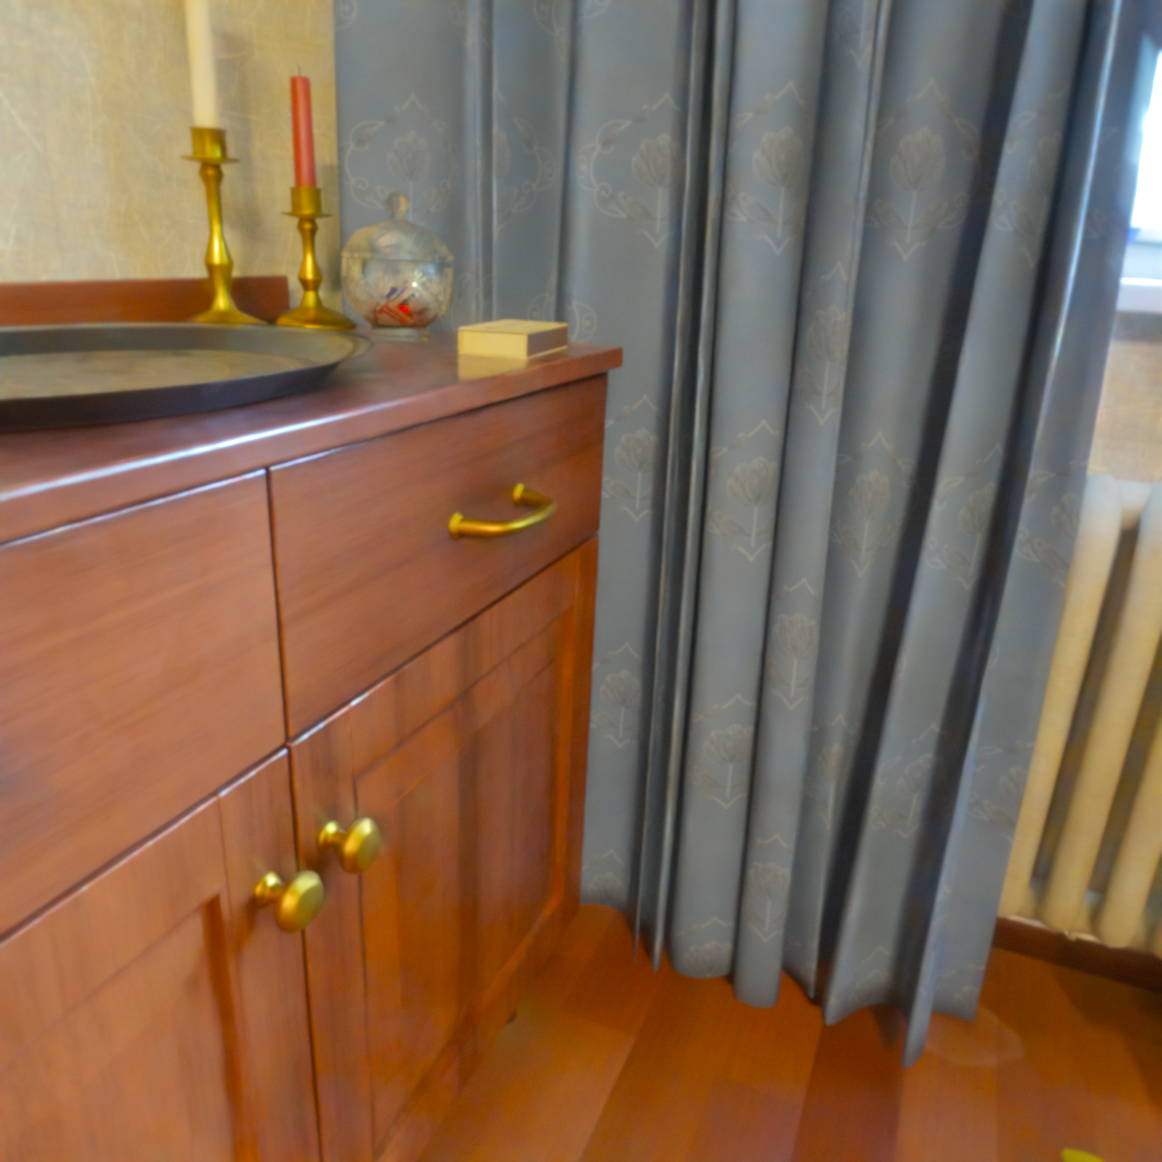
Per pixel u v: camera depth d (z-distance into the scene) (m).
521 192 0.975
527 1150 0.971
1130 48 0.765
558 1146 0.977
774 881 1.051
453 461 0.649
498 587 0.751
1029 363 0.862
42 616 0.369
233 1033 0.536
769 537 0.971
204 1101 0.524
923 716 0.961
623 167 0.934
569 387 0.812
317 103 1.031
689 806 1.079
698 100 0.861
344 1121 0.670
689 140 0.850
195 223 0.904
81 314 0.777
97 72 0.780
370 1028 0.698
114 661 0.406
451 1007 0.814
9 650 0.358
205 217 0.915
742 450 0.924
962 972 1.093
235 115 0.926
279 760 0.527
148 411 0.456
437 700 0.689
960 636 0.941
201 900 0.486
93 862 0.415
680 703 1.036
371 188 1.035
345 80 0.997
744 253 0.862
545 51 0.956
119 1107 0.458
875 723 1.052
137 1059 0.464
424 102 0.990
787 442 0.927
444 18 0.947
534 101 0.960
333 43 1.037
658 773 1.136
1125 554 1.018
